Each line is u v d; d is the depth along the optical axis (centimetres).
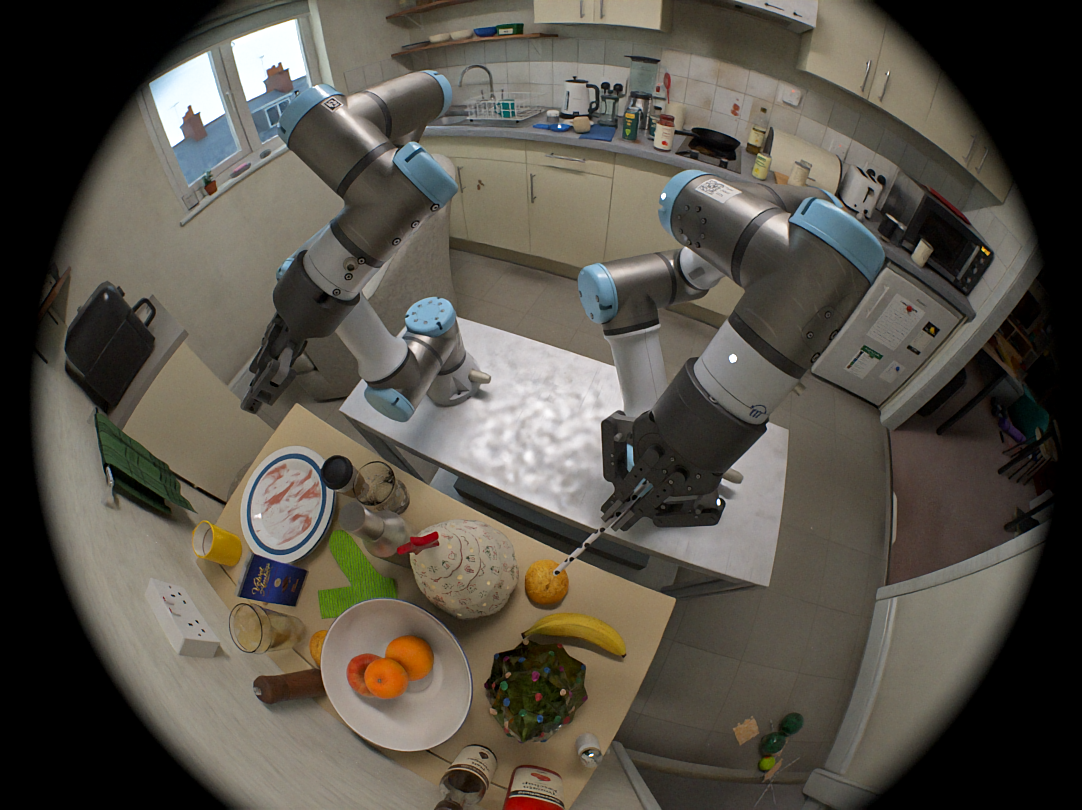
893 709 53.8
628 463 46.0
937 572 72.1
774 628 104.9
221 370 147.8
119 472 41.6
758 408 19.6
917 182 82.9
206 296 124.2
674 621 111.2
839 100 91.1
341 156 19.8
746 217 17.9
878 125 86.9
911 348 118.2
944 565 100.9
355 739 36.6
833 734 71.2
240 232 128.6
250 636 37.8
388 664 37.4
